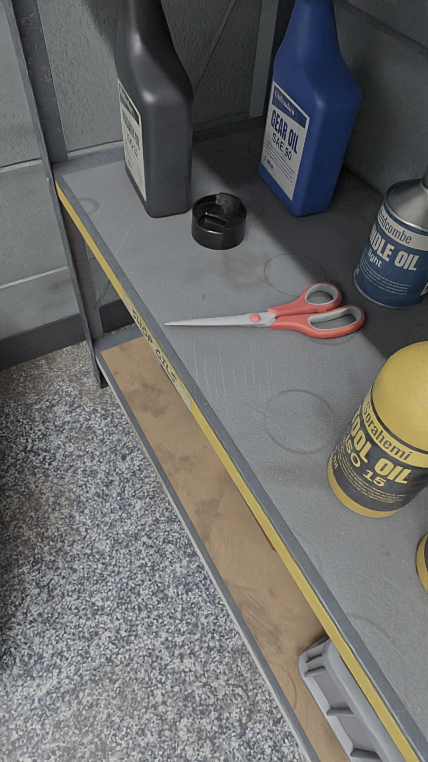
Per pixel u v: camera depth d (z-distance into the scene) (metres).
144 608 0.803
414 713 0.318
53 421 0.996
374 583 0.364
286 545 0.380
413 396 0.279
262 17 0.758
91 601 0.805
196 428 0.868
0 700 0.720
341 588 0.361
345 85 0.508
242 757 0.698
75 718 0.713
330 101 0.502
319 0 0.492
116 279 0.545
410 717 0.319
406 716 0.319
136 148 0.558
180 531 0.881
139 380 0.921
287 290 0.541
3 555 0.839
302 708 0.635
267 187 0.653
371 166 0.678
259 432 0.434
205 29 0.740
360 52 0.623
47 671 0.745
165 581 0.830
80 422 0.998
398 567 0.372
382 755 0.483
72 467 0.940
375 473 0.337
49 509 0.890
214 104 0.842
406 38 0.565
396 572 0.370
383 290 0.519
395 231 0.467
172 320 0.505
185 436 0.858
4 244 0.843
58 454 0.954
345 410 0.453
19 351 1.044
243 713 0.728
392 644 0.341
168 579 0.832
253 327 0.506
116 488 0.921
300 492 0.403
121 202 0.616
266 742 0.709
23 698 0.723
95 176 0.645
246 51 0.798
